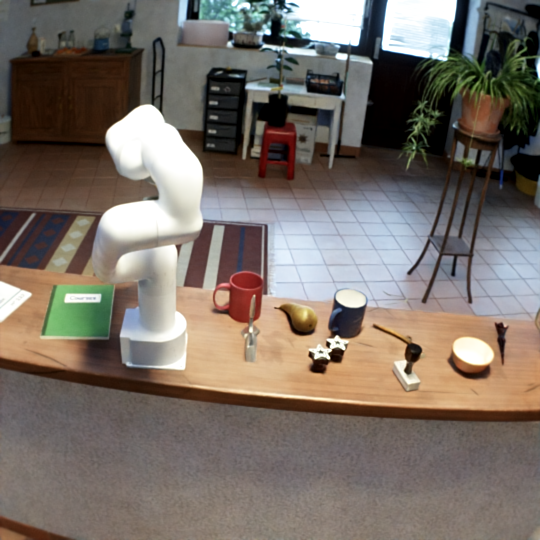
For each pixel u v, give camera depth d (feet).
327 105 15.886
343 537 5.133
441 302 11.203
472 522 5.037
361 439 4.362
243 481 4.681
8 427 4.533
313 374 4.152
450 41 17.133
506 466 4.566
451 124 18.374
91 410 4.317
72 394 4.237
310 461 4.512
